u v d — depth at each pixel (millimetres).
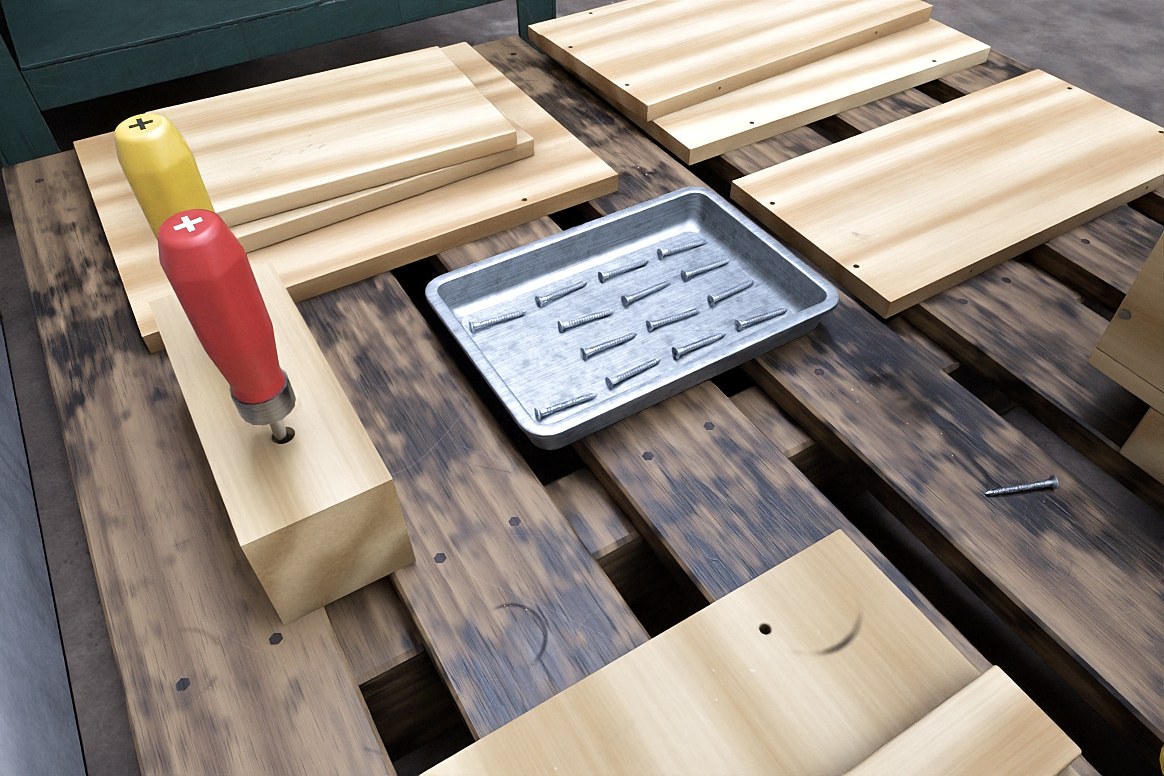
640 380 525
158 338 545
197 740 377
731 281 592
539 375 528
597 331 556
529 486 474
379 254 596
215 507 464
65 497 630
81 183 687
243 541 366
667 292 584
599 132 740
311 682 395
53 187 683
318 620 417
